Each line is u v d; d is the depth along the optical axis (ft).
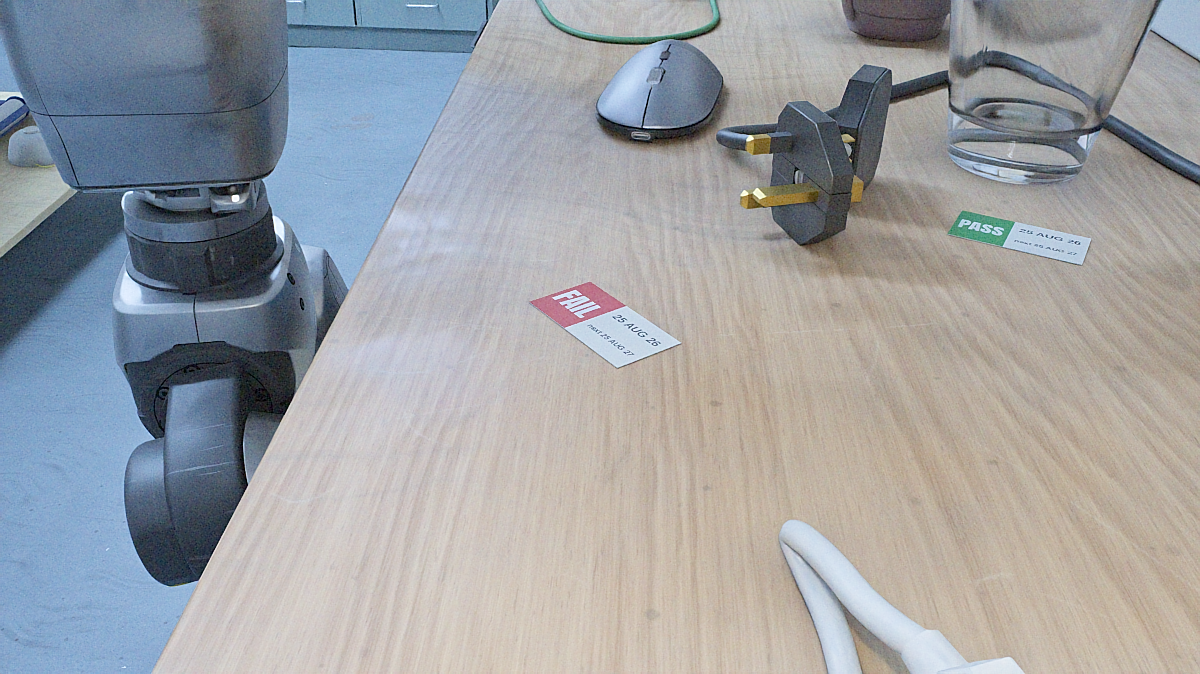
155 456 1.984
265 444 1.984
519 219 1.374
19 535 5.095
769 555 0.847
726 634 0.775
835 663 0.728
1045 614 0.799
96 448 5.685
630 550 0.848
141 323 2.041
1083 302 1.216
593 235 1.338
